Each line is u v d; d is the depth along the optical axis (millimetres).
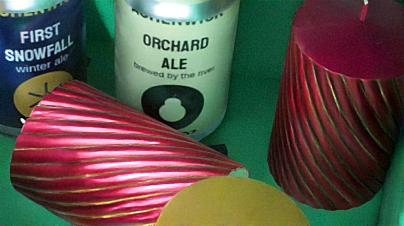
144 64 500
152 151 463
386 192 514
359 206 534
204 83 511
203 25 478
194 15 473
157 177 455
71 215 481
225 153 549
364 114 474
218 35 491
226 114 576
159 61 494
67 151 470
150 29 481
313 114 484
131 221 456
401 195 431
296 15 484
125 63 512
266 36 573
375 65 460
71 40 504
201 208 400
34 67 499
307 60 466
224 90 534
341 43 466
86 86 503
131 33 491
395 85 465
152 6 472
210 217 397
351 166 503
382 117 479
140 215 453
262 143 561
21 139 478
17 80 505
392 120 487
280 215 400
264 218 398
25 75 502
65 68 513
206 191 406
